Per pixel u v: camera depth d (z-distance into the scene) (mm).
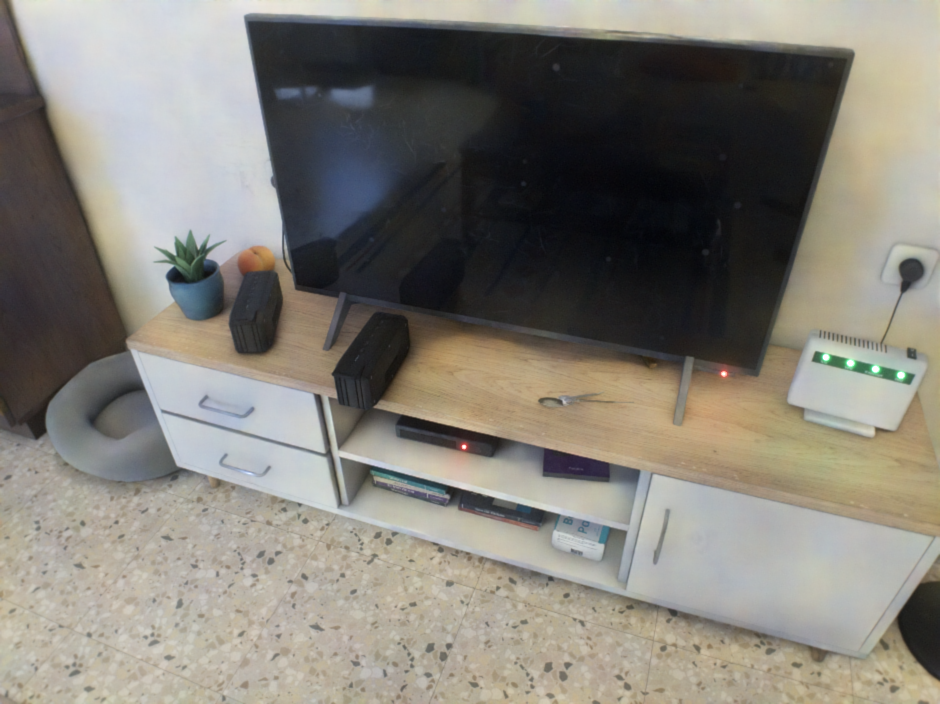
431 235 1239
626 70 956
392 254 1295
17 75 1613
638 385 1264
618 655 1342
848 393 1127
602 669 1319
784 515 1075
